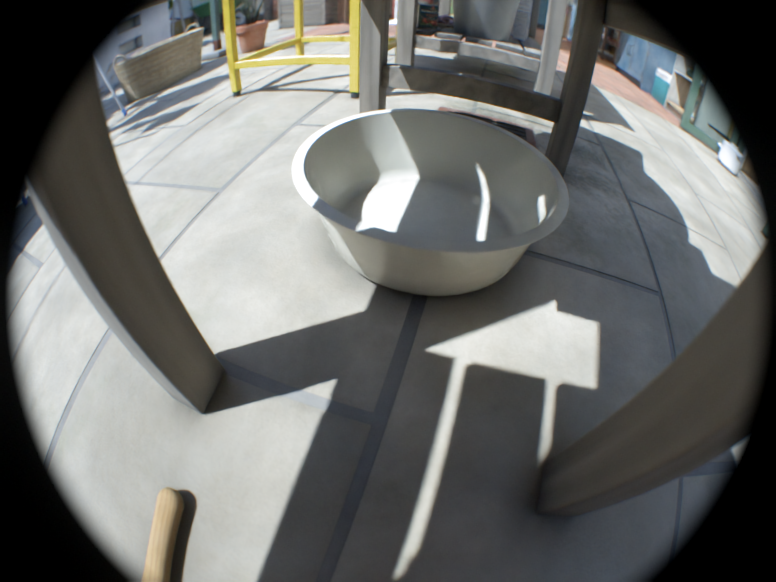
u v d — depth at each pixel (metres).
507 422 0.338
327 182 0.500
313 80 1.034
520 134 0.776
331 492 0.289
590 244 0.526
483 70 1.269
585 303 0.444
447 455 0.316
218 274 0.451
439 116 0.538
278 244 0.491
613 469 0.177
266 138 0.720
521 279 0.466
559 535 0.254
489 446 0.322
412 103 0.877
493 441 0.325
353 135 0.518
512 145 0.500
